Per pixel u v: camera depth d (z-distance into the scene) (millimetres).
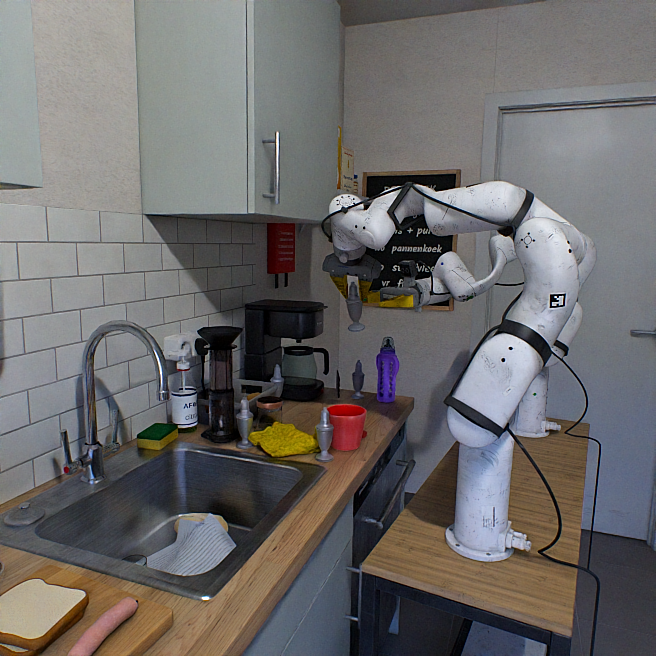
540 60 2452
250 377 1807
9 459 1073
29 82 693
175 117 1321
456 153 2636
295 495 1116
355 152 2810
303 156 1534
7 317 1046
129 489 1214
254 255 1978
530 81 2479
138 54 1332
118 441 1366
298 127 1487
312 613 1072
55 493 1108
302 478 1197
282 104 1384
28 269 1083
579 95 2407
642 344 2525
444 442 2866
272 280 2153
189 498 1362
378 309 2888
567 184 2539
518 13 2456
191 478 1356
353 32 2725
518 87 2499
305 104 1521
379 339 2911
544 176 2568
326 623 1164
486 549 959
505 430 858
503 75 2514
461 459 971
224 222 1767
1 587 811
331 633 1204
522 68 2482
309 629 1062
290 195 1469
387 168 2764
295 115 1463
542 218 848
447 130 2635
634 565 2447
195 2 1259
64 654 654
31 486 1127
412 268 1443
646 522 2630
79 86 1181
